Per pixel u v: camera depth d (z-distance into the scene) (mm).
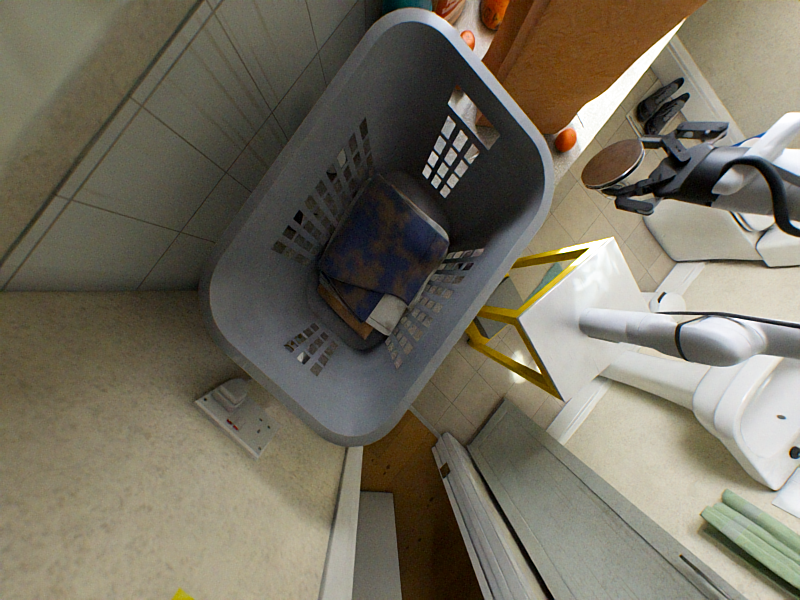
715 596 581
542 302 739
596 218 1568
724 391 849
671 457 1089
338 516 387
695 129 352
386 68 340
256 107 382
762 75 1266
